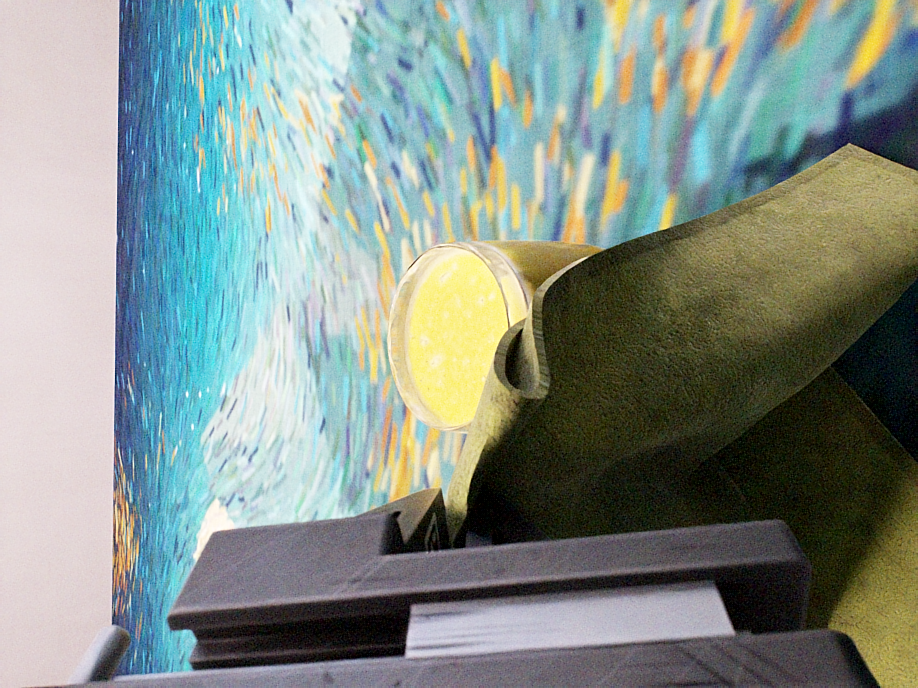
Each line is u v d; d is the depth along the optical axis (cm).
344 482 46.7
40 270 108.8
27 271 107.5
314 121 50.5
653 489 19.9
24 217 107.2
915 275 18.9
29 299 107.7
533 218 33.0
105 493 115.6
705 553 8.2
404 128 41.5
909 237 18.8
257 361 58.1
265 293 56.9
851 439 21.8
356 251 45.7
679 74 26.9
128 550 89.5
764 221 19.7
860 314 18.3
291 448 53.0
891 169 20.3
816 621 22.5
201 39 69.4
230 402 62.7
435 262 23.6
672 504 20.3
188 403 71.6
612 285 17.1
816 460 22.6
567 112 31.4
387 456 42.7
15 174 106.4
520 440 15.1
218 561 9.6
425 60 39.9
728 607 8.3
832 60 22.5
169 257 77.0
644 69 28.2
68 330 111.6
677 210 27.0
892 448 20.9
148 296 83.3
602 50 29.9
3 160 105.3
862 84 21.8
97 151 114.6
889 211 19.3
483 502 13.7
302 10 52.1
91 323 114.0
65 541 111.4
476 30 36.4
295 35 53.0
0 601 105.2
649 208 28.0
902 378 20.9
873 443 21.3
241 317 60.8
